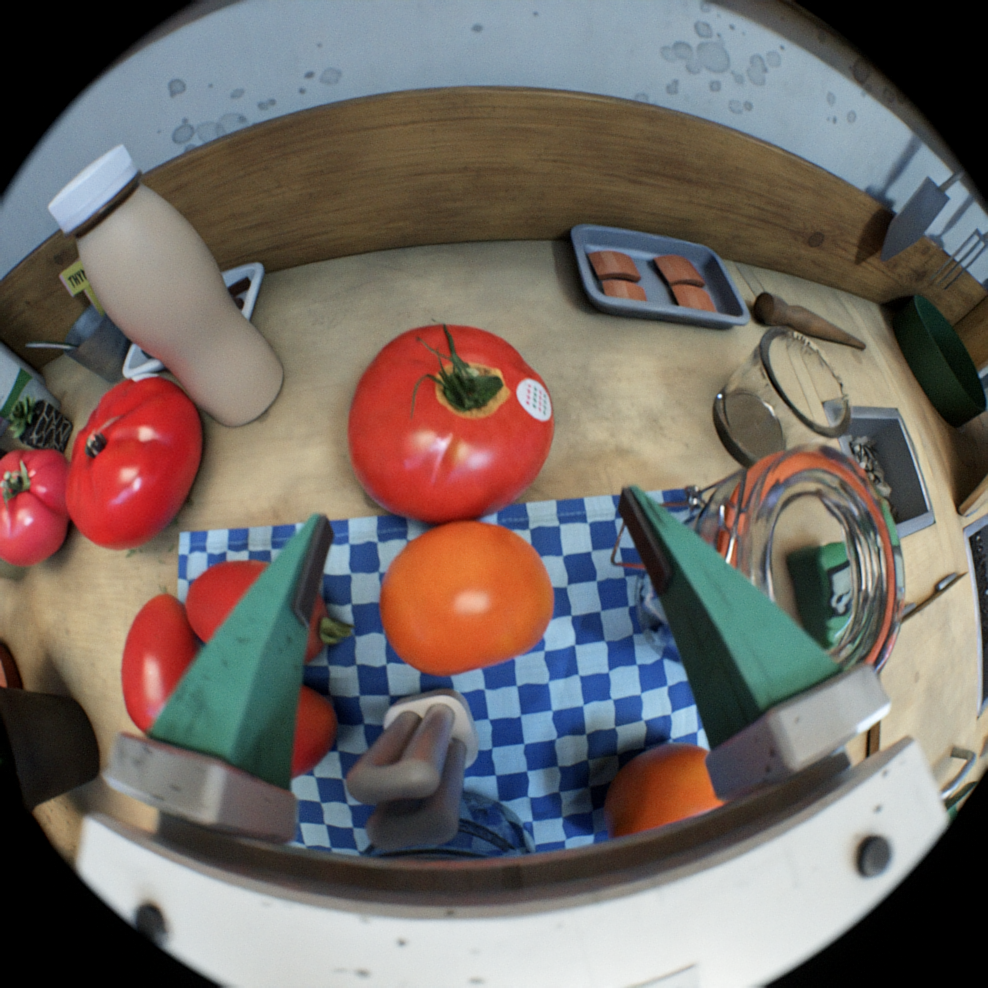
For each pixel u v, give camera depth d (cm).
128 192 7.6
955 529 20.7
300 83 13.6
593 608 18.6
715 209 23.7
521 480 16.8
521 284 25.9
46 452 15.7
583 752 16.0
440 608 12.1
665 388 23.3
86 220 6.6
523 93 15.7
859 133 13.3
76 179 5.7
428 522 16.9
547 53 14.0
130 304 10.4
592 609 18.6
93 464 12.9
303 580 8.2
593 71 15.1
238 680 5.5
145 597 17.5
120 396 14.8
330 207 22.1
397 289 25.5
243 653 6.1
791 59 10.0
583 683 17.3
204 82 10.7
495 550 13.3
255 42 9.6
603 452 21.6
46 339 21.3
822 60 8.8
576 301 25.5
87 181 5.5
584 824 14.5
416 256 26.8
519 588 12.8
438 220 25.1
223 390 18.0
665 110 16.3
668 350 24.4
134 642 12.3
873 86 8.4
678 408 22.8
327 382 22.7
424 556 13.2
